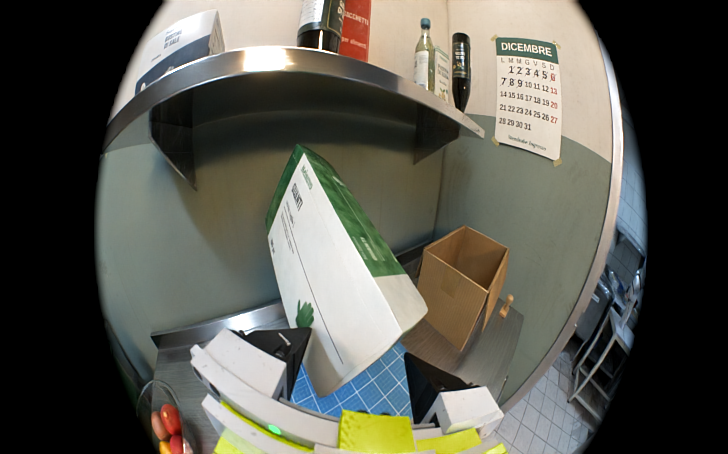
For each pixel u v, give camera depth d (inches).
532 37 9.09
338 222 5.23
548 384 26.45
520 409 25.68
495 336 17.27
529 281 19.20
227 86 4.92
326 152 17.84
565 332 12.06
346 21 8.84
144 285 6.16
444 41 21.66
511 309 20.68
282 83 6.93
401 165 24.97
